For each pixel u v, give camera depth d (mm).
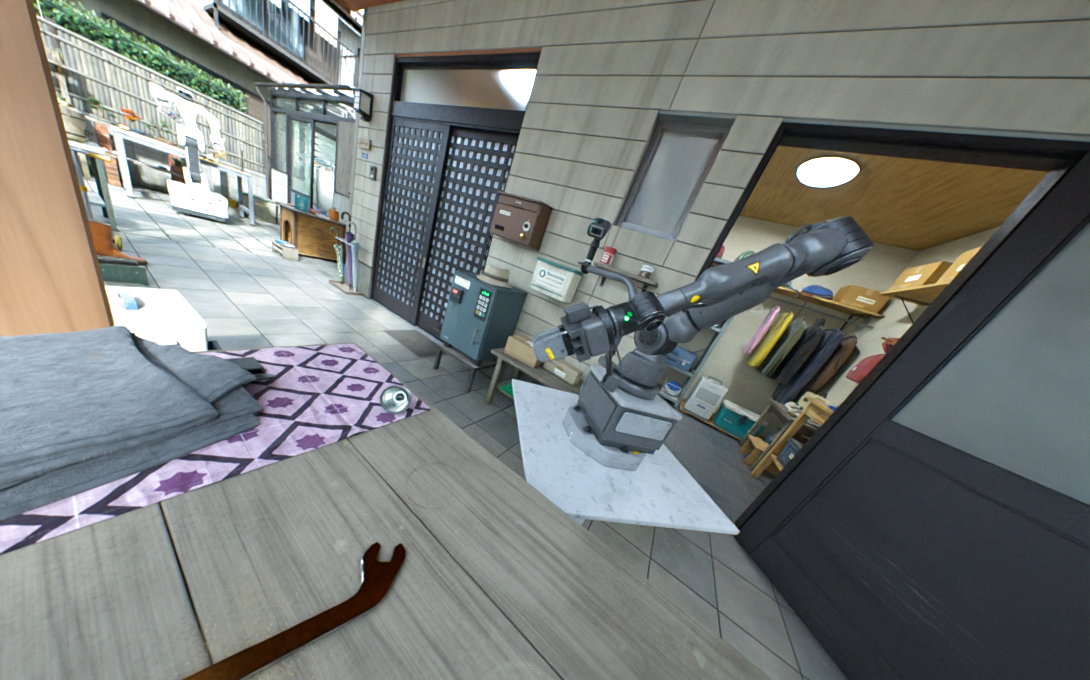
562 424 726
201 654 172
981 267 1030
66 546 194
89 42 3620
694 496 631
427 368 2132
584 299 1814
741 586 1254
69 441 226
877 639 989
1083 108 861
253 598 202
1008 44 910
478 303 1803
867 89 1076
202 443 287
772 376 3055
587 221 1726
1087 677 675
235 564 216
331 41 7374
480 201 2228
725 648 286
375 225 2904
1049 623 732
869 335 2560
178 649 171
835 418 1335
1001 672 772
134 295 938
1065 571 731
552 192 1819
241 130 4950
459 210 2370
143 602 183
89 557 193
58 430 230
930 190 1806
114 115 3835
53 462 215
